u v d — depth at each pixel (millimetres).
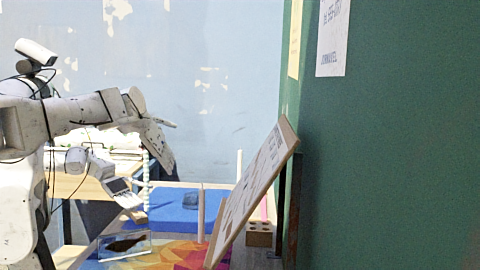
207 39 2303
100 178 1530
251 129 2393
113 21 2300
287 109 1657
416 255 312
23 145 793
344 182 568
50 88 1327
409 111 339
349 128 552
